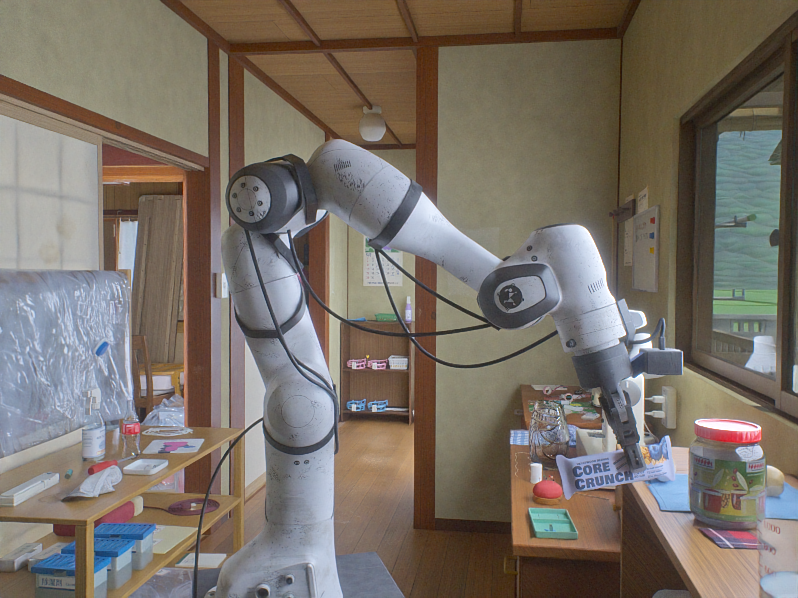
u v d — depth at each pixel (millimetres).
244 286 1135
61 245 2398
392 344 6433
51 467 2104
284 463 1138
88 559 1667
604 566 1450
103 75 2574
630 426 969
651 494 1193
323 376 1157
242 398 3917
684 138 2328
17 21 2134
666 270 2398
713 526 1045
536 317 1008
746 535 1006
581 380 1017
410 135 5977
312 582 1140
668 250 2372
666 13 2468
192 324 3502
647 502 1151
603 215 3448
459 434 3579
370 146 6392
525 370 3523
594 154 3445
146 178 3788
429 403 3593
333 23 3346
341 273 6253
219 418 3608
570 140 3458
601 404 1009
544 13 3210
